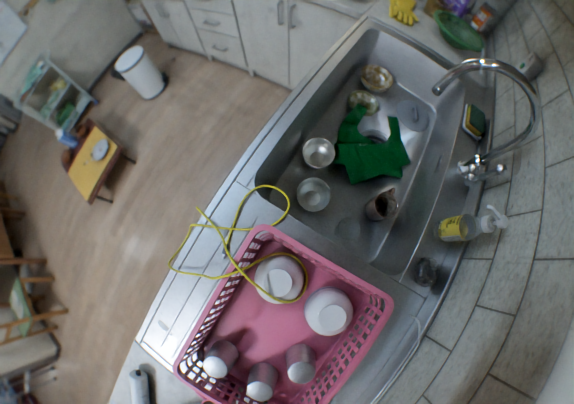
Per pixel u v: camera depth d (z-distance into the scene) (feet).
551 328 0.405
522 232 0.849
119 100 5.003
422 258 1.512
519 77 0.643
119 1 3.777
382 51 2.229
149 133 4.746
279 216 1.572
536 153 0.892
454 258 1.382
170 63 5.199
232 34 3.675
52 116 4.131
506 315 0.703
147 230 4.306
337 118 2.429
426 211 1.664
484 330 0.789
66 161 3.639
